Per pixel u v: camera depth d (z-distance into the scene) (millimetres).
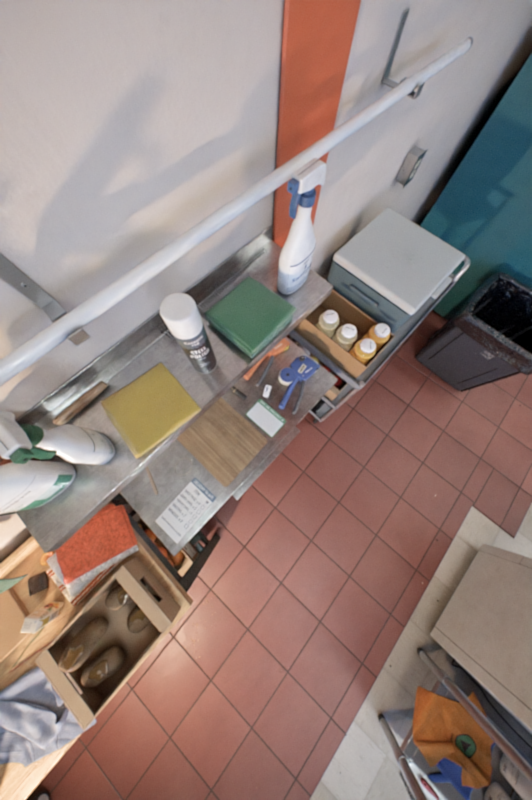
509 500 1746
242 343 571
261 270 687
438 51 713
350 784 1306
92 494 504
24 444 322
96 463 492
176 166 407
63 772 1284
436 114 972
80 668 738
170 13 291
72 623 717
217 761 1312
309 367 998
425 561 1618
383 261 953
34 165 293
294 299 660
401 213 1527
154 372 577
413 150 1015
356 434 1859
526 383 2023
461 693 1171
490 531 1691
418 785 1067
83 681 694
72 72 268
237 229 603
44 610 730
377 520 1685
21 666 741
